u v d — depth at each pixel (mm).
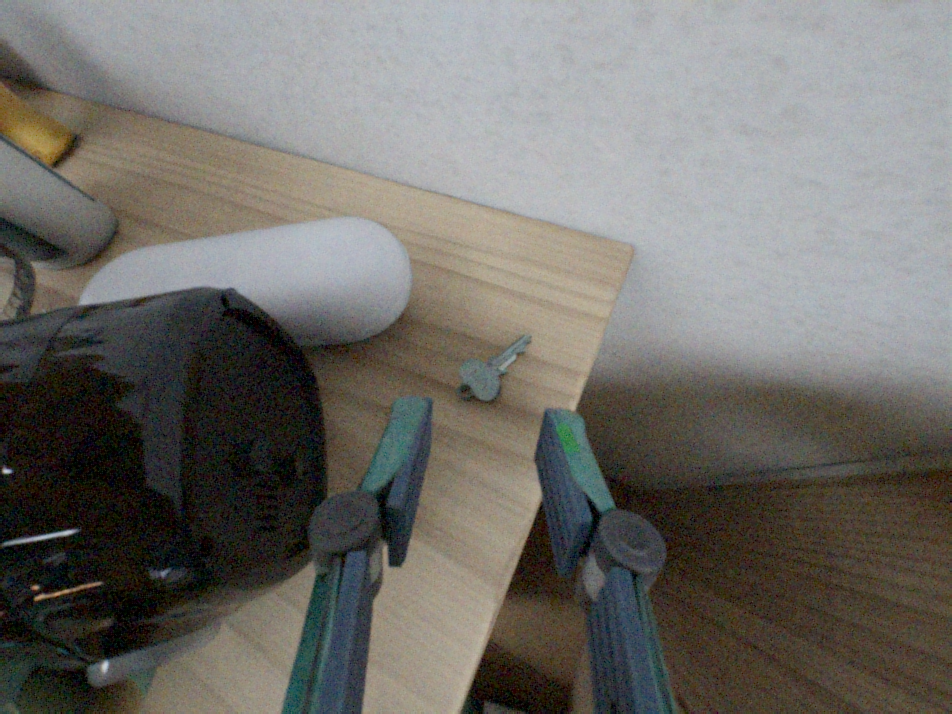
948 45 85
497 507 137
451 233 197
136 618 72
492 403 154
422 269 189
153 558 67
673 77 114
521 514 135
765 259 157
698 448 421
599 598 77
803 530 304
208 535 75
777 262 156
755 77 105
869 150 108
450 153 185
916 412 201
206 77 218
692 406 325
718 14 97
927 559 205
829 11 88
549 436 111
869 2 84
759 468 389
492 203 204
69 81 305
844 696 221
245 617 133
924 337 156
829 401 227
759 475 396
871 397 206
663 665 65
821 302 164
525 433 148
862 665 218
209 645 130
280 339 133
